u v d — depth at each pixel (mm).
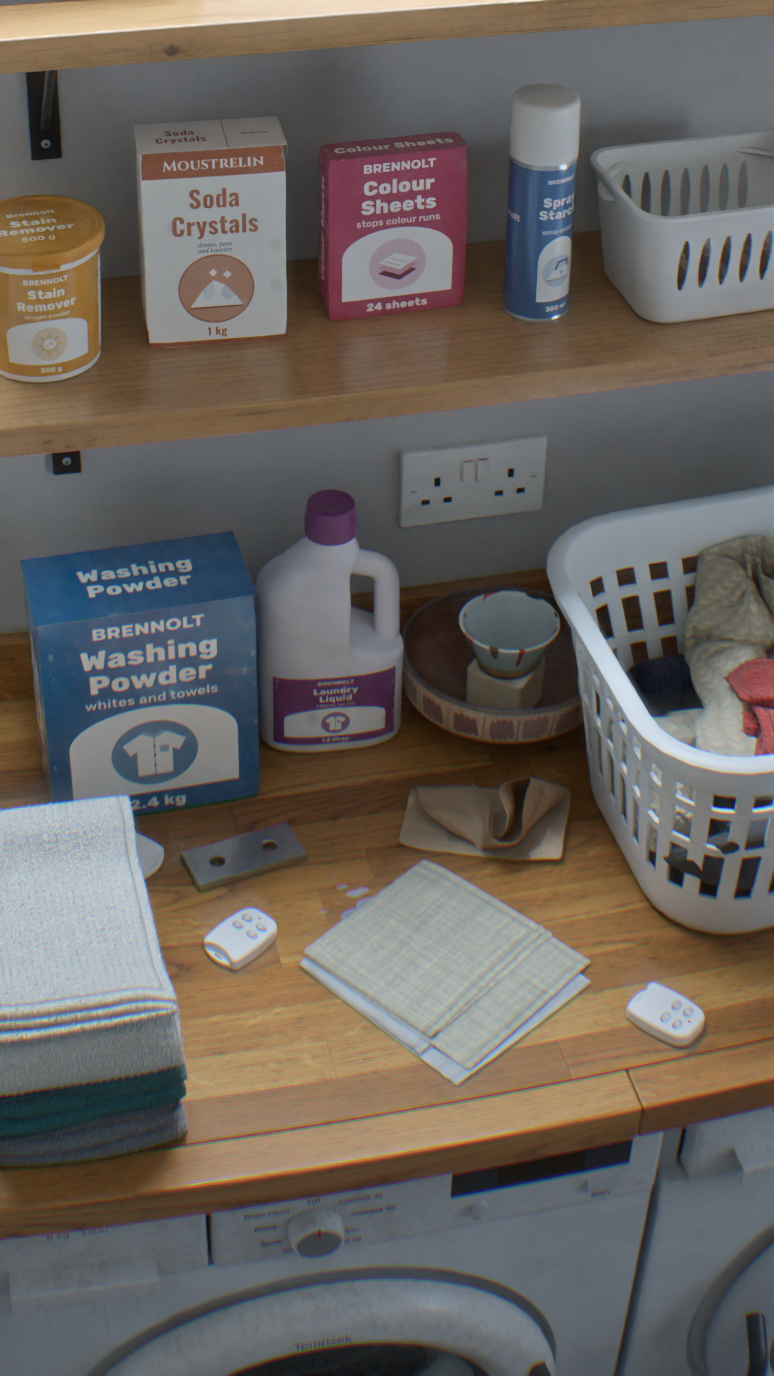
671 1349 1648
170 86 1675
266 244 1590
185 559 1699
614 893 1618
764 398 1922
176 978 1538
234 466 1834
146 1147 1368
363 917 1588
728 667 1654
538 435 1881
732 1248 1592
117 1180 1346
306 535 1734
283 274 1603
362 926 1579
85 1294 1402
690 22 1744
